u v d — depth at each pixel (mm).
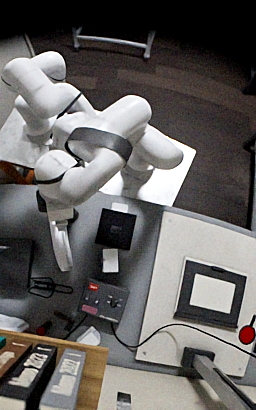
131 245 933
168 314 971
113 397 787
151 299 961
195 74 1304
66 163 426
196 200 1600
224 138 1458
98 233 921
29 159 914
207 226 888
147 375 1009
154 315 974
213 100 1368
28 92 426
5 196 903
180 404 805
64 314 1006
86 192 451
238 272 911
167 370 1045
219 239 897
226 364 1009
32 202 908
